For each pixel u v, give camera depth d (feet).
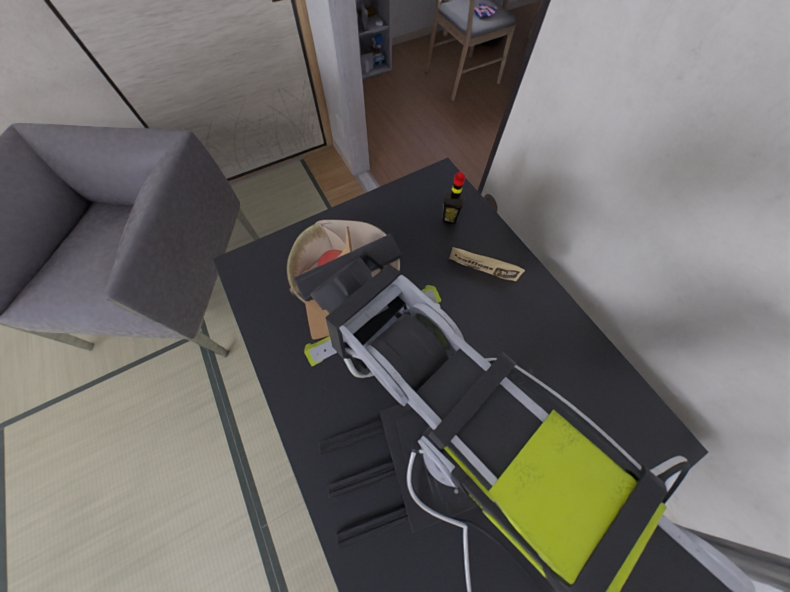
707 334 1.789
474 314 2.305
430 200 2.760
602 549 0.583
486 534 1.667
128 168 3.958
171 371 4.963
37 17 3.784
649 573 0.577
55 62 4.148
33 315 3.824
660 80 1.474
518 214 2.772
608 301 2.312
